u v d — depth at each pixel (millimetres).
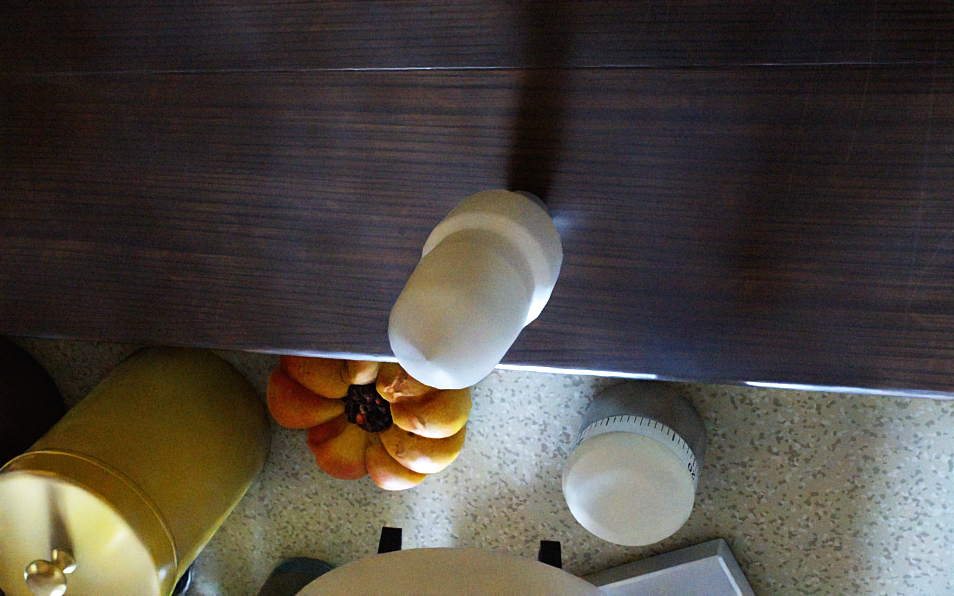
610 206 456
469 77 447
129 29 481
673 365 481
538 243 411
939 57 395
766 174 432
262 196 500
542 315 488
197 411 639
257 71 473
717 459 613
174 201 515
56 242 545
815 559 624
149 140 503
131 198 521
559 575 218
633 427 564
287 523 726
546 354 496
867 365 456
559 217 464
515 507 667
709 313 465
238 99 481
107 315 557
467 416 633
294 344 533
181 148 501
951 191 415
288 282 517
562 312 484
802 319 454
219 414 649
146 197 518
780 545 627
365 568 217
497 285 385
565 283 477
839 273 441
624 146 442
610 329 481
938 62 396
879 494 594
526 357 500
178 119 494
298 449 694
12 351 713
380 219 488
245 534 741
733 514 626
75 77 499
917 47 396
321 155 482
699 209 446
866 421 577
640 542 579
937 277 431
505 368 507
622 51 426
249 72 474
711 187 440
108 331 562
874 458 586
